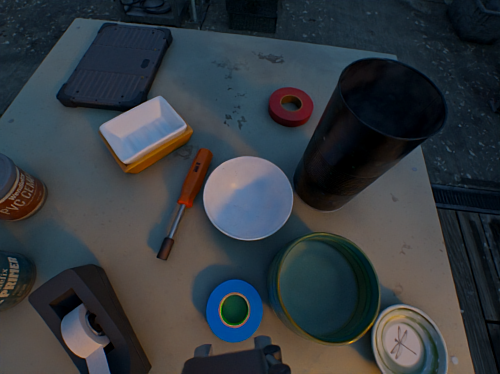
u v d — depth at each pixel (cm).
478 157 149.7
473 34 199.6
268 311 30.2
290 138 42.3
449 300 31.9
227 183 34.9
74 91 42.1
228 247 33.5
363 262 26.9
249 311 28.5
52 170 37.2
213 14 201.5
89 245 32.5
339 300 29.9
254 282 31.7
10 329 27.7
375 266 33.4
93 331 24.4
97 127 41.2
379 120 28.6
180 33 53.8
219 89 46.6
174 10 173.7
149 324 28.9
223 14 202.2
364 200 37.8
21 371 26.1
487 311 109.8
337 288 30.6
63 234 33.0
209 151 37.5
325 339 23.1
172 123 38.4
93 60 45.7
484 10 180.6
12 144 38.9
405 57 190.3
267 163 33.2
